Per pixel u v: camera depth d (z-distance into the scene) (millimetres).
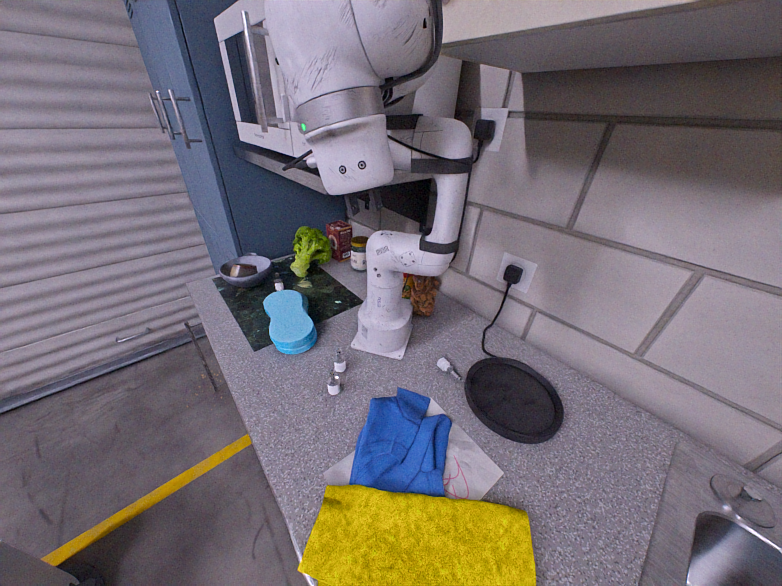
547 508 404
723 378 456
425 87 549
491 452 469
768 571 386
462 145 404
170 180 1502
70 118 1200
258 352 642
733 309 423
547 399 542
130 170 1385
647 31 255
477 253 744
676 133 410
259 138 657
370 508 382
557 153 532
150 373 1664
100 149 1290
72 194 1294
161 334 1771
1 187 1153
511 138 587
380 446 454
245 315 750
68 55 1127
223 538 1042
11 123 1109
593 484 433
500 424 497
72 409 1456
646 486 433
